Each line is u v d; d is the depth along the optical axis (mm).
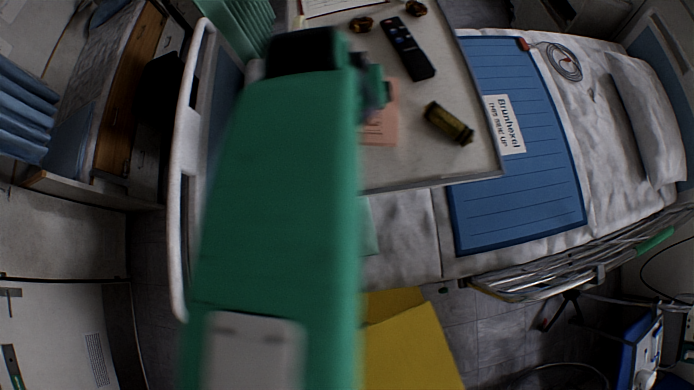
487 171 427
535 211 629
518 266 731
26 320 577
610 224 560
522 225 629
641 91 495
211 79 724
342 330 73
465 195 679
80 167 996
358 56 157
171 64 1365
